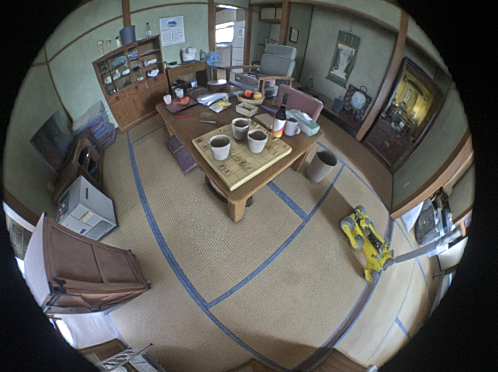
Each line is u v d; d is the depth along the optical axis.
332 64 1.726
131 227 0.825
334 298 0.549
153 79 1.355
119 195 0.974
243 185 0.572
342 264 0.699
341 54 1.403
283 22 1.200
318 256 0.762
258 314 0.549
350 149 1.475
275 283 0.676
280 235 0.867
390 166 1.305
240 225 0.907
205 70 1.779
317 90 2.466
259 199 1.026
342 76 1.740
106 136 1.286
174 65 1.495
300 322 0.481
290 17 1.103
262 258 0.777
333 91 2.159
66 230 0.216
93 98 1.021
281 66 1.237
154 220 0.883
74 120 0.913
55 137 0.395
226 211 0.963
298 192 1.068
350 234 0.762
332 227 0.884
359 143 1.605
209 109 0.950
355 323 0.338
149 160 1.227
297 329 0.448
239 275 0.711
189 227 0.880
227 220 0.925
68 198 0.421
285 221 0.926
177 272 0.689
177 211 0.942
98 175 1.004
